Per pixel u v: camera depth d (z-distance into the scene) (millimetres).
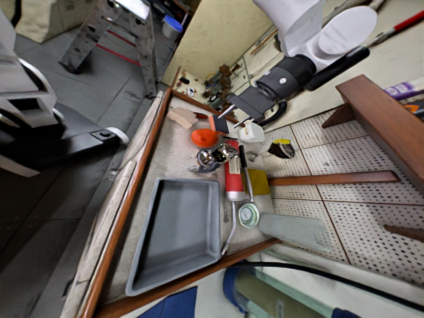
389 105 284
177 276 207
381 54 458
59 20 1095
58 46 1113
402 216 317
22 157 605
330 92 541
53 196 738
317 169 486
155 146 318
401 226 313
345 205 397
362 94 327
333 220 404
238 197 345
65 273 653
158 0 2128
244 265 350
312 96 594
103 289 178
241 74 1197
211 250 277
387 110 283
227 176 389
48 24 1026
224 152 296
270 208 495
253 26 1112
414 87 310
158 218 252
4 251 584
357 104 327
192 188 325
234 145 444
